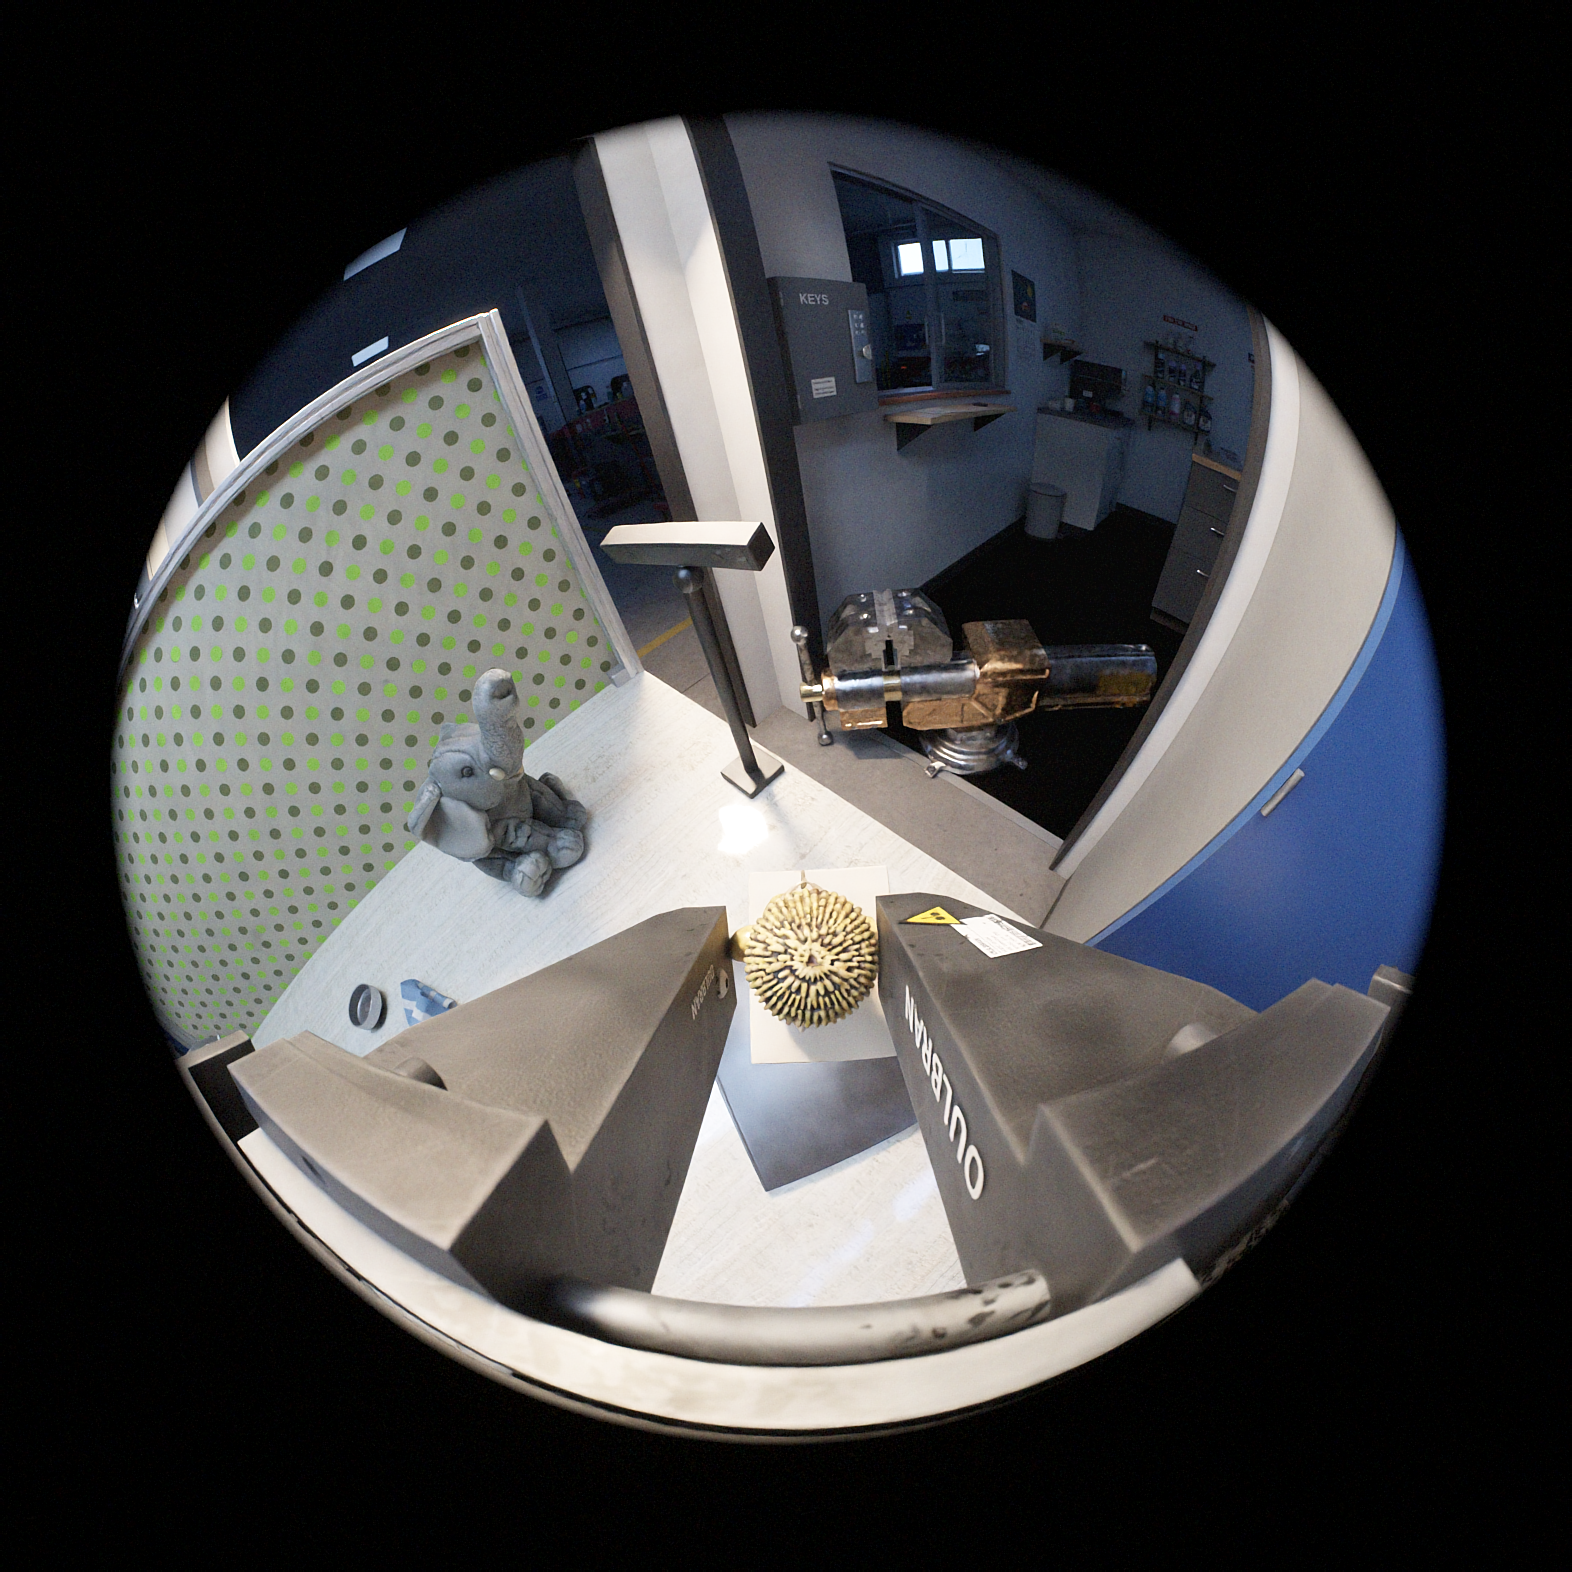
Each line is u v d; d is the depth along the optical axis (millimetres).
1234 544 339
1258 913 232
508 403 356
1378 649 76
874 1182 258
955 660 1176
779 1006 62
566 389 4670
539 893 473
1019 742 1405
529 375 6092
